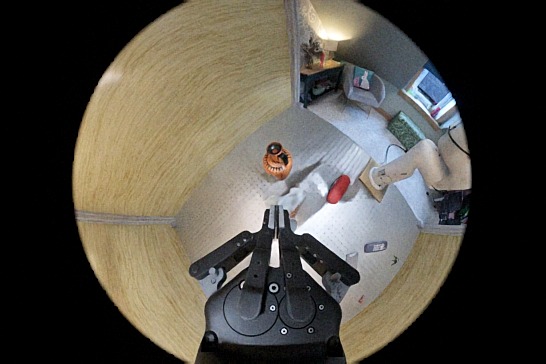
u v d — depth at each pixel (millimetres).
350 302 216
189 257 425
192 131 309
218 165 547
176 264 323
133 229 216
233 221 444
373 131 1175
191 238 460
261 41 170
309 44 574
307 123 518
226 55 168
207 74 188
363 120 1263
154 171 268
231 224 441
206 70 175
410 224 242
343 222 356
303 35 509
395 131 975
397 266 200
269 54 231
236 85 286
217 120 357
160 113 171
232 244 66
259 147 526
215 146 452
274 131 539
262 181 471
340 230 350
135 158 173
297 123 529
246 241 70
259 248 64
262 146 524
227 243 67
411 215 253
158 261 245
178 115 225
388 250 253
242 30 111
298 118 539
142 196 260
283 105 538
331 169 427
